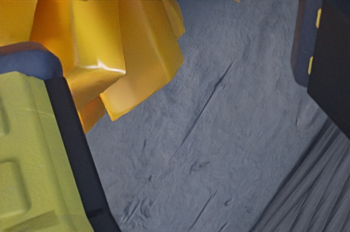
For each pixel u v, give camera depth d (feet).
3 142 0.331
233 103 0.826
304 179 0.968
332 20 0.393
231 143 0.848
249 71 0.822
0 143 0.331
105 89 0.472
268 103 0.859
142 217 0.811
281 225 0.960
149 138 0.775
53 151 0.331
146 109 0.758
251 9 0.790
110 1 0.466
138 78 0.511
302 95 0.888
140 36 0.503
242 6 0.781
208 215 0.871
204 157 0.831
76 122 0.345
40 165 0.325
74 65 0.435
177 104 0.779
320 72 0.418
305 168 0.972
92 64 0.442
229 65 0.801
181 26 0.566
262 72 0.834
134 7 0.499
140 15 0.500
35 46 0.362
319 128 0.933
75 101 0.469
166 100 0.769
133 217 0.803
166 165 0.803
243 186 0.887
